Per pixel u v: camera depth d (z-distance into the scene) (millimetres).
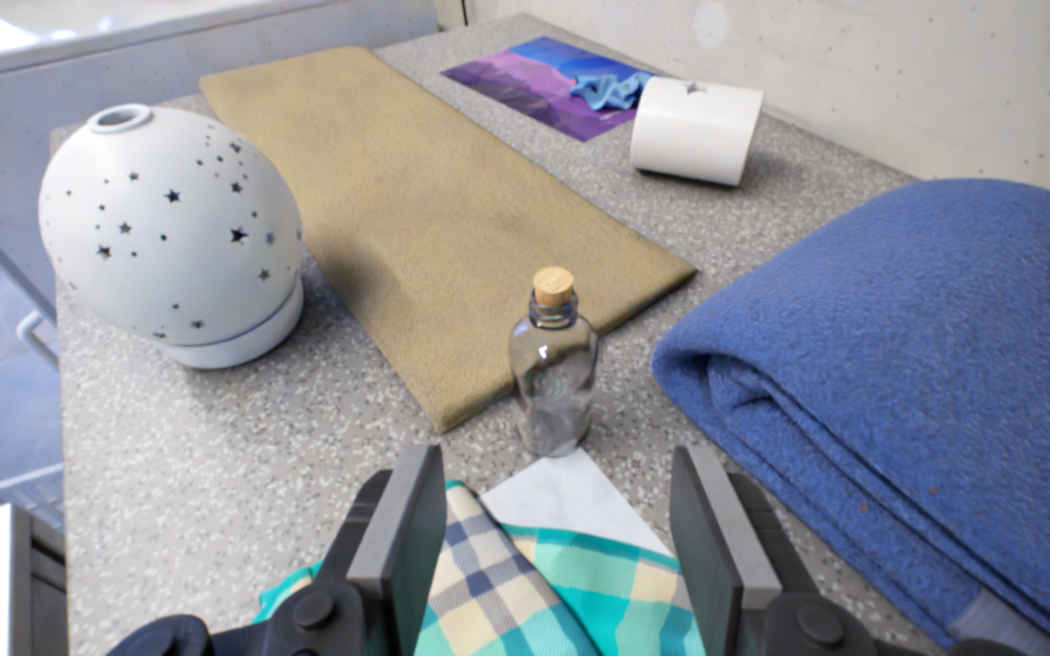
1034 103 352
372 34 752
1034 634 182
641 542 234
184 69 658
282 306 318
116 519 253
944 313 225
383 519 89
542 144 492
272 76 611
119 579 234
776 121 503
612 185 438
